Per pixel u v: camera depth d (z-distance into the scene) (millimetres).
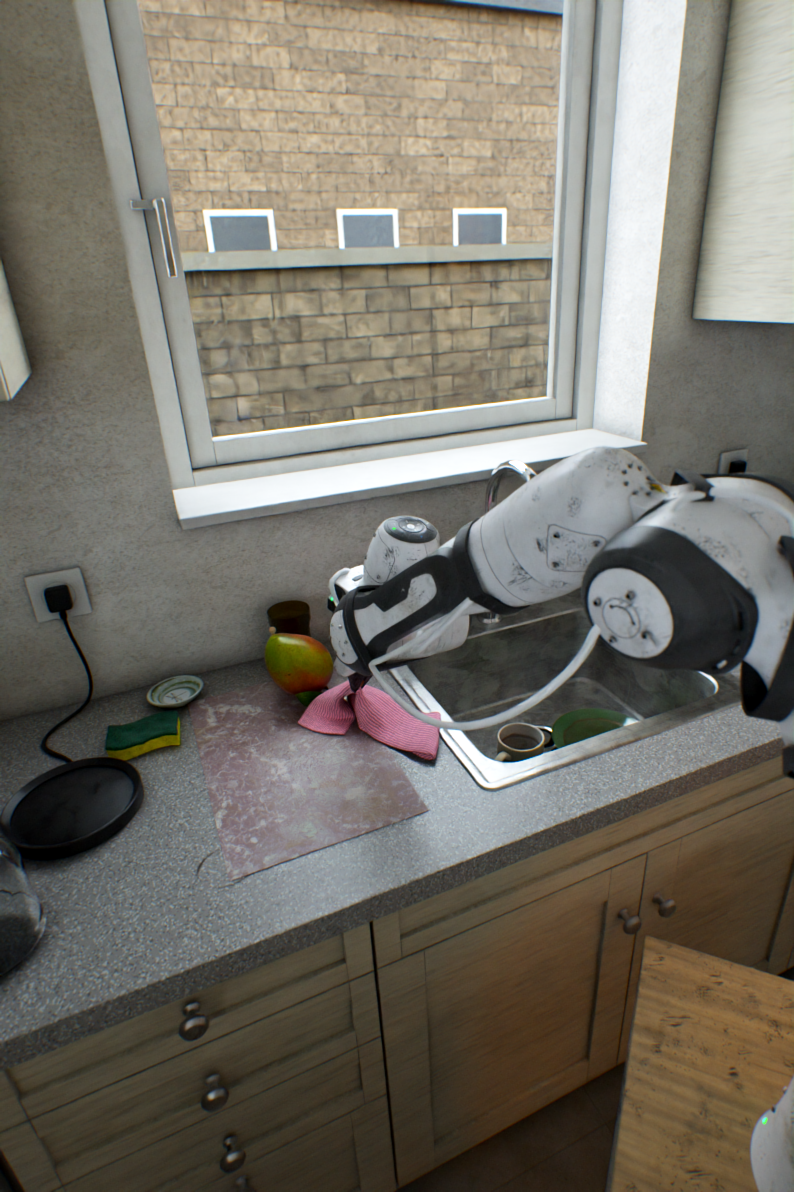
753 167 1219
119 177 1071
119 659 1195
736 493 468
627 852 1044
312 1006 879
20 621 1103
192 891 807
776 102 1156
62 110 883
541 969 1084
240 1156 890
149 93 1060
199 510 1158
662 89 1246
